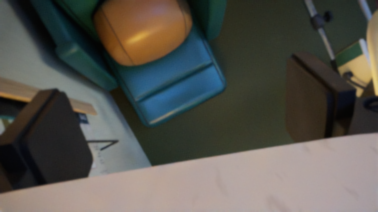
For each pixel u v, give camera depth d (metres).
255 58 1.894
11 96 0.628
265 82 1.910
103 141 0.939
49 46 1.271
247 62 1.893
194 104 1.755
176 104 1.732
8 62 0.881
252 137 1.936
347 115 0.088
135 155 1.675
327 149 0.055
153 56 1.393
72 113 0.114
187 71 1.715
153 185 0.050
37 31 1.232
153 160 1.916
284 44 1.896
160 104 1.721
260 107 1.922
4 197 0.054
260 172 0.050
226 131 1.924
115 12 1.205
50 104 0.100
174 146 1.915
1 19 0.994
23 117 0.091
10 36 0.983
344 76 1.160
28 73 0.961
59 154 0.098
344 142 0.057
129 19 1.211
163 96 1.718
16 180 0.080
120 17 1.208
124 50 1.268
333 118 0.089
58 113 0.103
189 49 1.688
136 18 1.213
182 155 1.923
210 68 1.722
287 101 0.123
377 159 0.050
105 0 1.230
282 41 1.893
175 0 1.256
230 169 0.052
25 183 0.081
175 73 1.708
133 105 1.705
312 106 0.098
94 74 1.364
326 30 1.902
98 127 1.328
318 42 1.906
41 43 1.203
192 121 1.907
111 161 1.261
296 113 0.114
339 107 0.086
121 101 1.873
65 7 1.168
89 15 1.290
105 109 1.582
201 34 1.683
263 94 1.916
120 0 1.199
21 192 0.055
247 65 1.895
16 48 0.976
